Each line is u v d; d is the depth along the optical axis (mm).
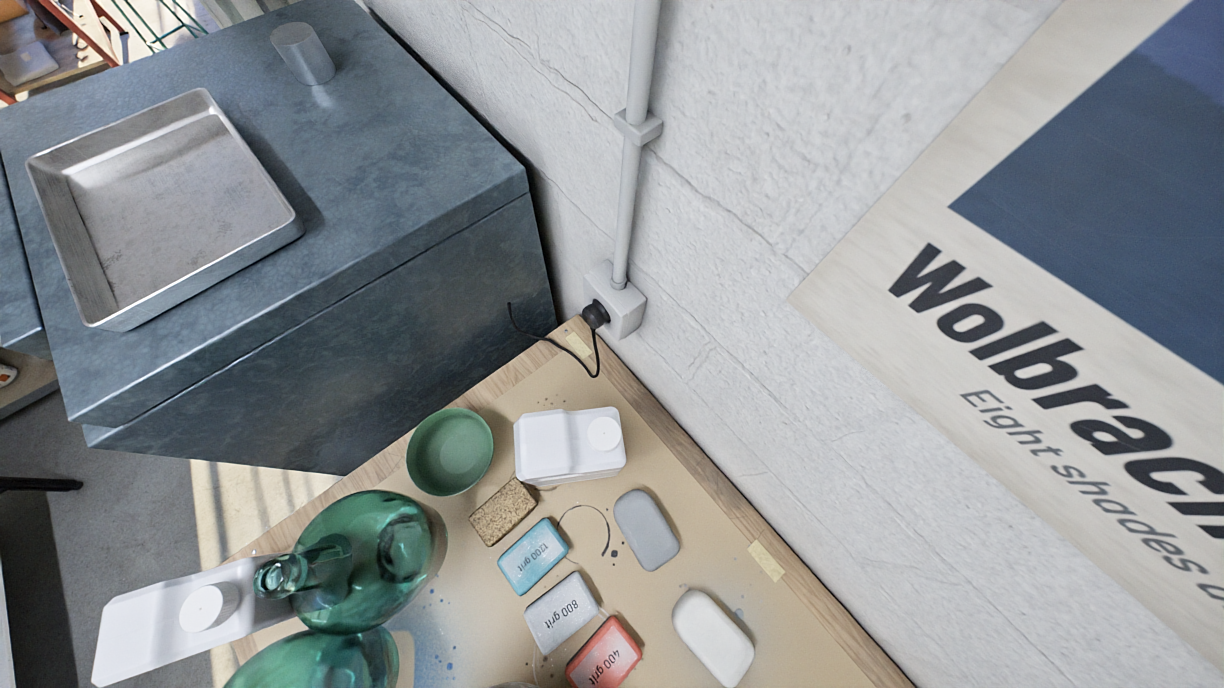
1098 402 170
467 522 612
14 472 1508
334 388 536
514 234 540
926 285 199
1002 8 128
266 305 385
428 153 472
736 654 518
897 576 400
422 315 541
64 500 1466
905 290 210
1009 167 148
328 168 462
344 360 507
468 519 592
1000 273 171
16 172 462
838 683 529
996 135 146
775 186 237
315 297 408
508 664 539
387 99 514
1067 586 242
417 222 428
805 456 403
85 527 1428
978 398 214
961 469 253
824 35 171
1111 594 221
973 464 243
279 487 1482
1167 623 205
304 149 476
